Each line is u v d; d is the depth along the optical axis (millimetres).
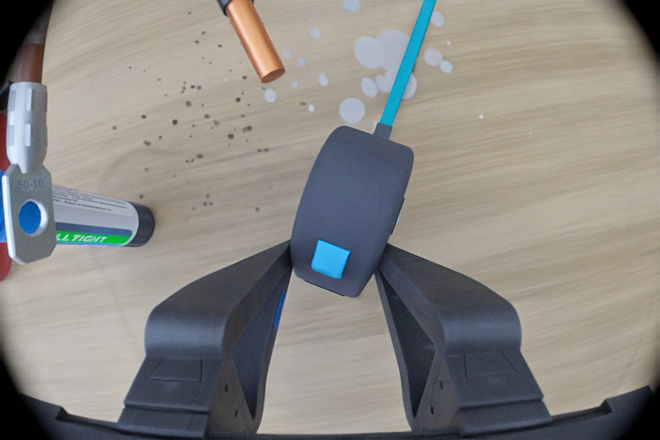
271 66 76
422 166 171
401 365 104
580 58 171
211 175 177
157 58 186
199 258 173
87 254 177
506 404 60
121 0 193
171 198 177
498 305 73
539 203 165
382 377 162
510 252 164
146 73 186
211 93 182
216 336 69
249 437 58
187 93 183
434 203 169
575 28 173
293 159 175
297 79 179
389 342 163
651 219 160
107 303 174
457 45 176
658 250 158
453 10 178
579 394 154
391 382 161
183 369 67
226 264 172
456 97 173
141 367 66
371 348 163
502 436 55
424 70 176
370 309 165
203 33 186
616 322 157
